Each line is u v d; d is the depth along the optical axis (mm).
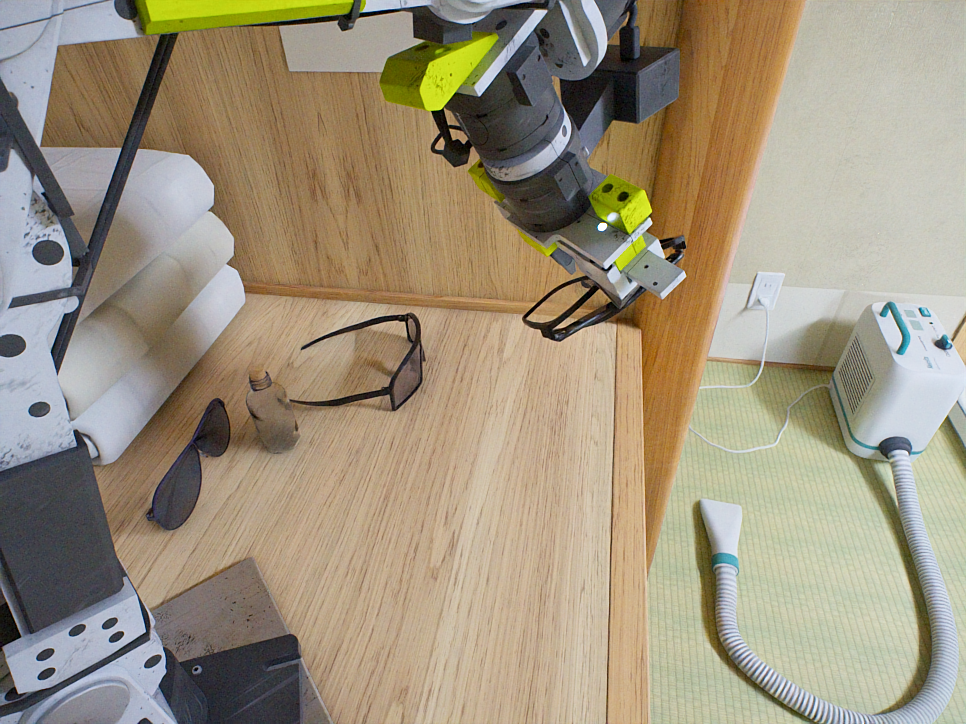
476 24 330
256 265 837
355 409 673
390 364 728
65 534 248
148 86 262
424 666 459
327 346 761
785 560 1364
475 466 603
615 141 635
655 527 1003
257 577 511
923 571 1297
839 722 1086
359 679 454
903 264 1579
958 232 1502
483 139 347
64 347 289
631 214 365
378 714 435
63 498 241
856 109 1372
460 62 304
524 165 358
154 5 188
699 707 1146
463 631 477
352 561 529
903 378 1381
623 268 390
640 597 490
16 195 184
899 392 1402
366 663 462
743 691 1163
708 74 557
